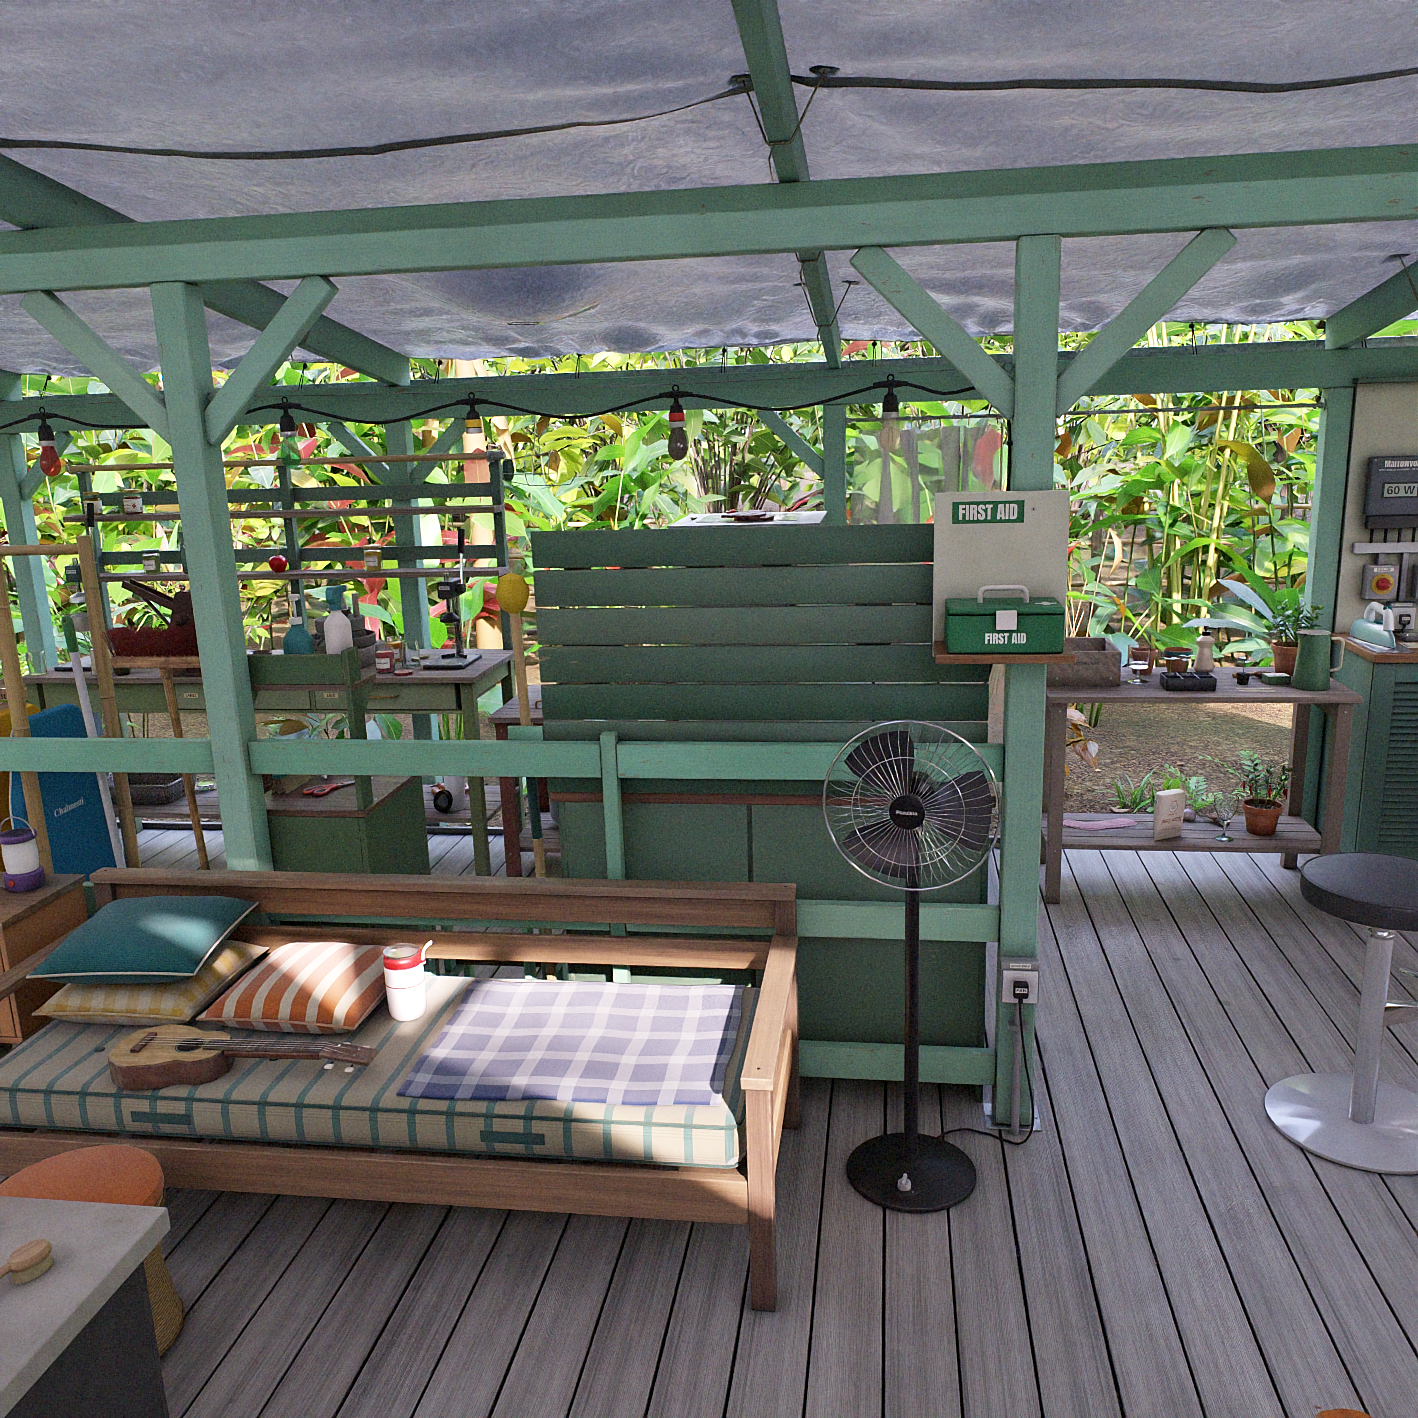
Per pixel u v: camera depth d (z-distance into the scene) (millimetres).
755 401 4946
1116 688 4443
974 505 2777
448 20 2089
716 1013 2934
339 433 5242
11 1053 2870
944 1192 2867
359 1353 2457
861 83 2474
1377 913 2822
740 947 3093
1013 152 2771
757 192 2711
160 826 5779
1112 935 4274
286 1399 2346
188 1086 2696
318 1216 2891
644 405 5014
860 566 2956
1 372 5428
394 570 5171
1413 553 4706
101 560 5466
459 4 2043
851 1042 3227
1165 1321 2470
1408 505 4610
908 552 2930
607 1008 2979
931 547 2919
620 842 3152
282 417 3014
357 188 2858
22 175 2926
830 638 3007
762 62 2109
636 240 2773
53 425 5410
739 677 3064
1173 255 3629
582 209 2774
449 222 2823
